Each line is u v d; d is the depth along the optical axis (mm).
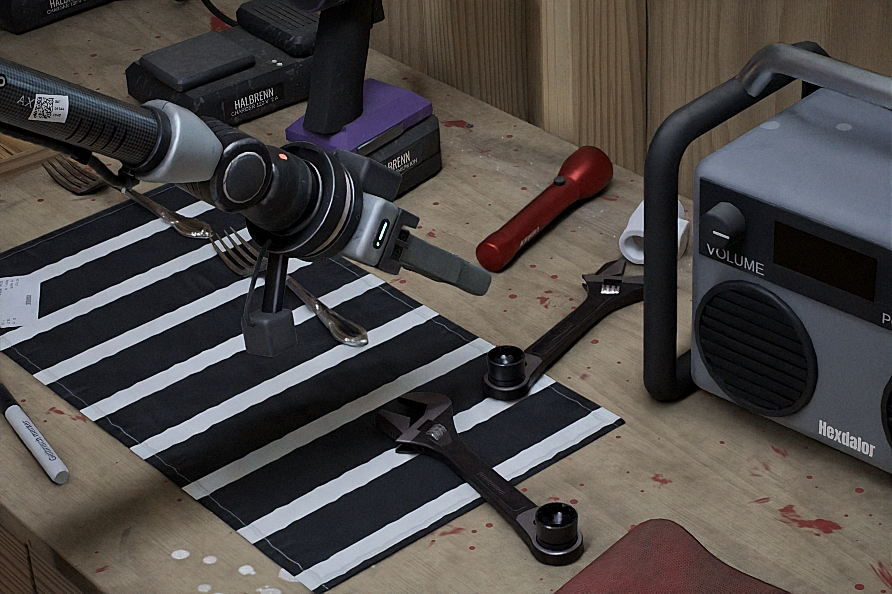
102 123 1157
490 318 1562
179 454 1434
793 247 1325
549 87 1784
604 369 1499
